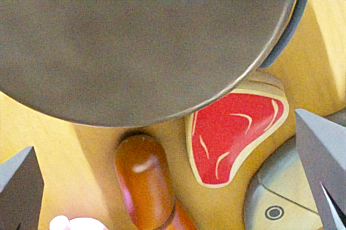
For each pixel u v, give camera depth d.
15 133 0.415
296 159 0.408
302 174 0.414
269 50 0.269
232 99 0.376
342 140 0.129
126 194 0.408
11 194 0.135
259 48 0.267
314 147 0.136
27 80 0.275
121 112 0.284
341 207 0.124
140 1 0.256
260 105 0.379
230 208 0.449
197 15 0.259
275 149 0.422
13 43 0.265
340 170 0.120
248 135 0.390
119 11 0.258
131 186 0.400
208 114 0.381
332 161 0.125
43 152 0.423
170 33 0.263
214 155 0.397
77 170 0.431
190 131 0.387
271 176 0.416
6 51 0.267
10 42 0.265
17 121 0.410
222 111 0.380
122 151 0.398
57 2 0.256
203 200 0.445
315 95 0.400
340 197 0.123
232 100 0.377
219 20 0.260
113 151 0.423
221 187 0.439
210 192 0.441
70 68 0.272
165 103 0.281
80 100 0.280
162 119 0.286
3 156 0.425
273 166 0.416
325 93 0.400
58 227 0.423
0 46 0.266
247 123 0.386
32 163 0.149
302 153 0.148
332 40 0.380
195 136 0.389
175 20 0.260
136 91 0.278
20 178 0.141
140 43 0.266
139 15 0.259
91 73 0.273
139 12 0.259
